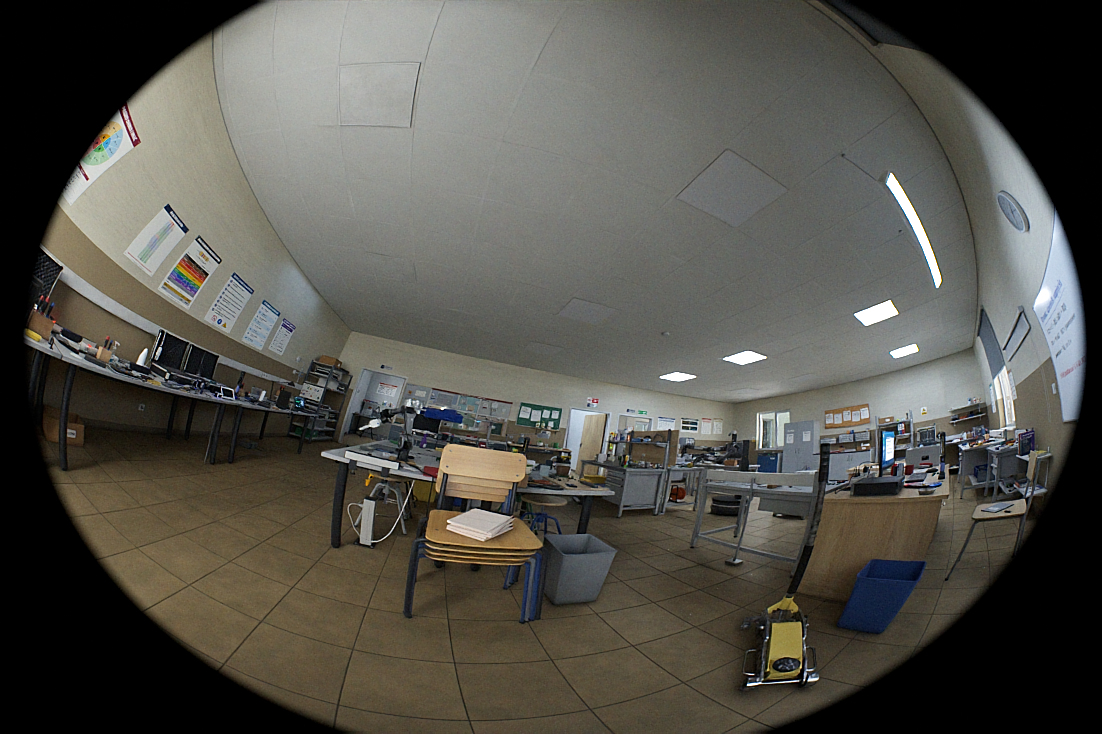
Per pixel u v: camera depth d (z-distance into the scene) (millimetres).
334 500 1076
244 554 460
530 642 509
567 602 869
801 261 1904
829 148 799
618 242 2229
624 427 10069
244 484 1163
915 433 2751
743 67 506
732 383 6026
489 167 1557
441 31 434
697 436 7510
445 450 1149
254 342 2475
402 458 1476
